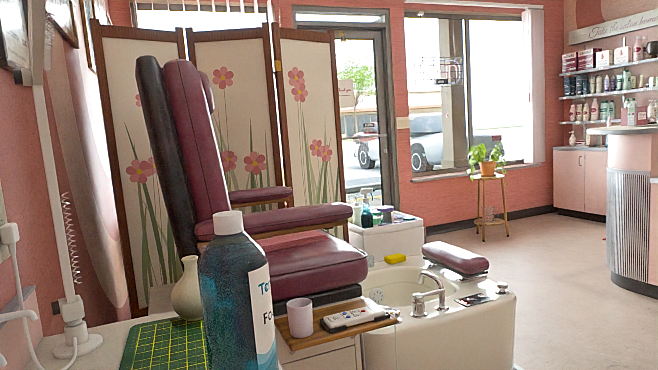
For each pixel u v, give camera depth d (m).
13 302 0.662
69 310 0.678
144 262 1.918
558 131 5.122
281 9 3.754
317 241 1.631
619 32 4.336
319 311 1.362
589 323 2.414
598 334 2.287
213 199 1.266
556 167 4.931
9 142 0.762
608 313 2.515
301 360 1.384
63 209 1.096
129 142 1.851
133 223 1.878
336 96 2.279
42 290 0.843
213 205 1.267
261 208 2.105
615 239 2.839
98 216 1.623
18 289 0.588
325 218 1.287
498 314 1.609
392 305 2.056
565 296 2.794
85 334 0.702
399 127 4.299
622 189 2.742
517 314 2.592
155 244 1.947
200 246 1.170
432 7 4.317
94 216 1.537
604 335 2.272
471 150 4.175
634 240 2.703
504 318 1.628
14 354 0.617
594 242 3.892
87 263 1.310
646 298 2.673
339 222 1.319
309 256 1.454
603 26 4.482
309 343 1.171
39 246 0.860
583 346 2.182
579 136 4.960
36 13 0.465
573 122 4.759
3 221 0.588
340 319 1.244
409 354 1.478
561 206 4.929
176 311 0.757
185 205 1.236
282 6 3.755
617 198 2.790
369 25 4.106
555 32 4.958
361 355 1.504
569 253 3.641
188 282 0.758
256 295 0.498
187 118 1.218
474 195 4.740
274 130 2.051
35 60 0.560
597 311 2.551
